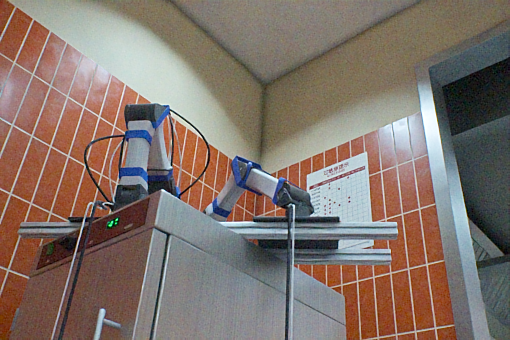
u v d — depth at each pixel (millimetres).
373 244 1918
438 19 2236
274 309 1211
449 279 1661
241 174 1559
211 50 2579
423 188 1892
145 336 916
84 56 1924
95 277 1070
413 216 1865
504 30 1972
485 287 4006
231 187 1639
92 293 1049
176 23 2429
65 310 1087
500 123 2216
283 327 1215
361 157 2155
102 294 1023
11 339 1184
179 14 2471
